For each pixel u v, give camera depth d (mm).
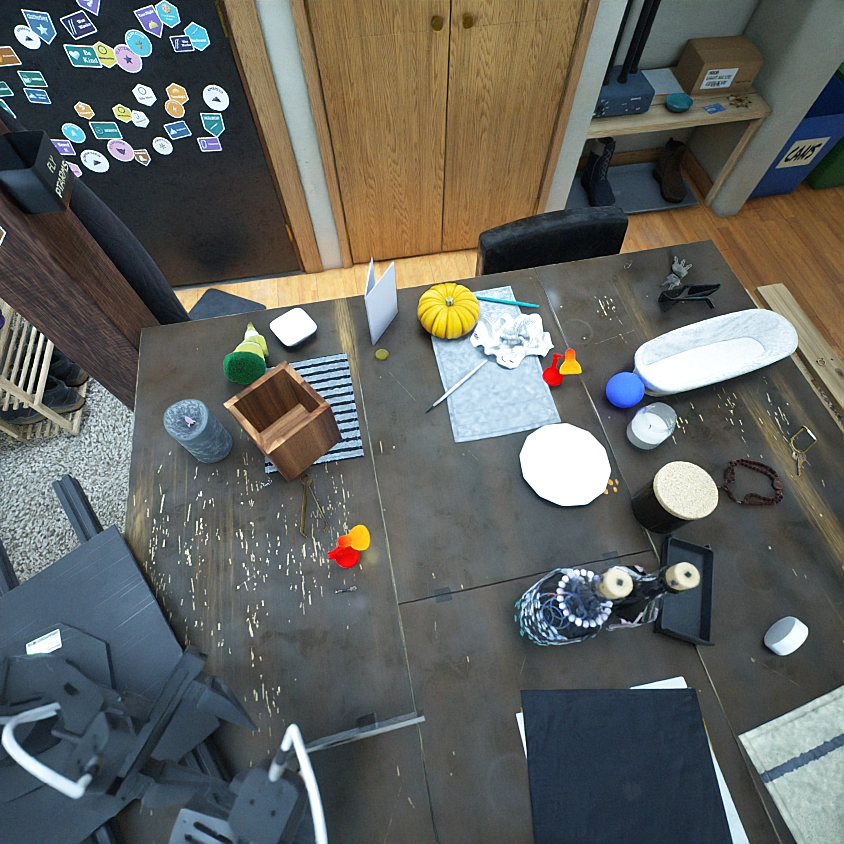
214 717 685
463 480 888
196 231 2052
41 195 729
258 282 2323
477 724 711
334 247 2251
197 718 684
